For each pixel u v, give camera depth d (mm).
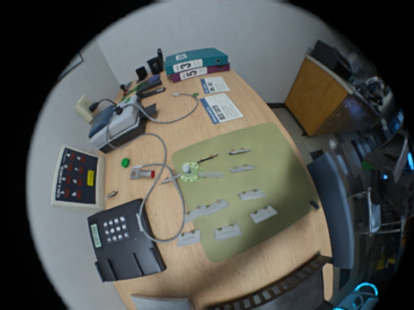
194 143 312
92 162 238
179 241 237
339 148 1207
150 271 203
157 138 319
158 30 197
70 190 145
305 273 190
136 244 216
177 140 315
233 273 233
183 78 400
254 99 366
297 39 314
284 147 308
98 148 258
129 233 218
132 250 207
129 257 198
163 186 282
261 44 452
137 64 384
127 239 212
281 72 754
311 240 248
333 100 566
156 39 264
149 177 272
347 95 401
